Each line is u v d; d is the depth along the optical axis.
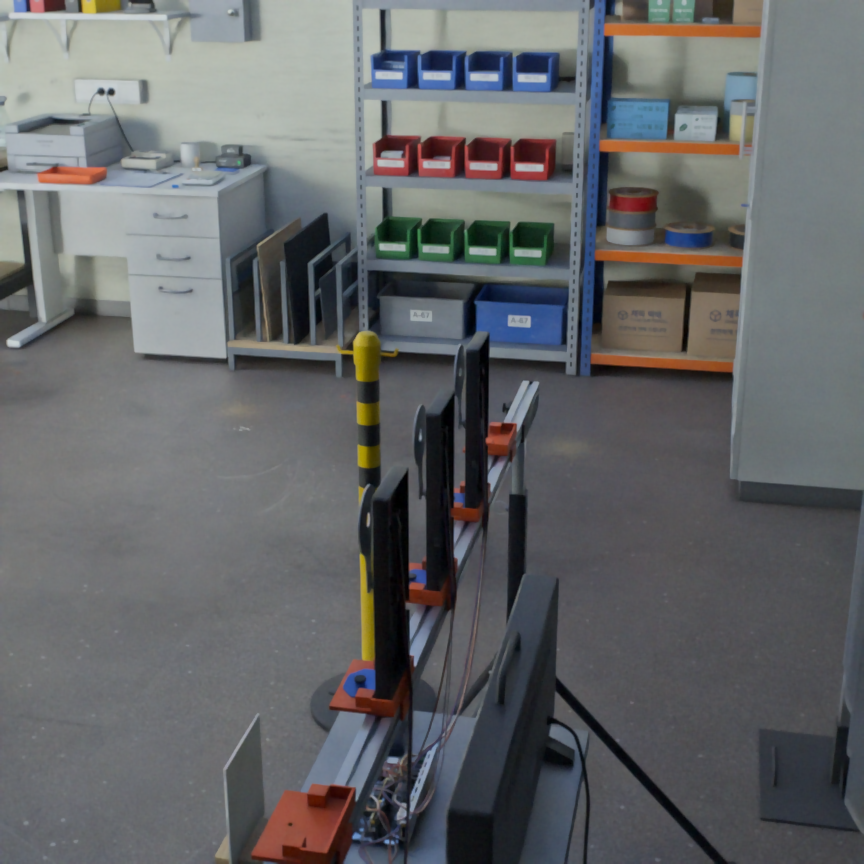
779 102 3.955
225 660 3.474
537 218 5.847
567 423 5.066
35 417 5.146
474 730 1.684
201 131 6.031
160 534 4.177
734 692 3.324
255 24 5.818
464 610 3.718
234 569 3.954
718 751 3.092
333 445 4.866
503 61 5.245
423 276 6.043
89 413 5.185
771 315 4.170
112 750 3.104
